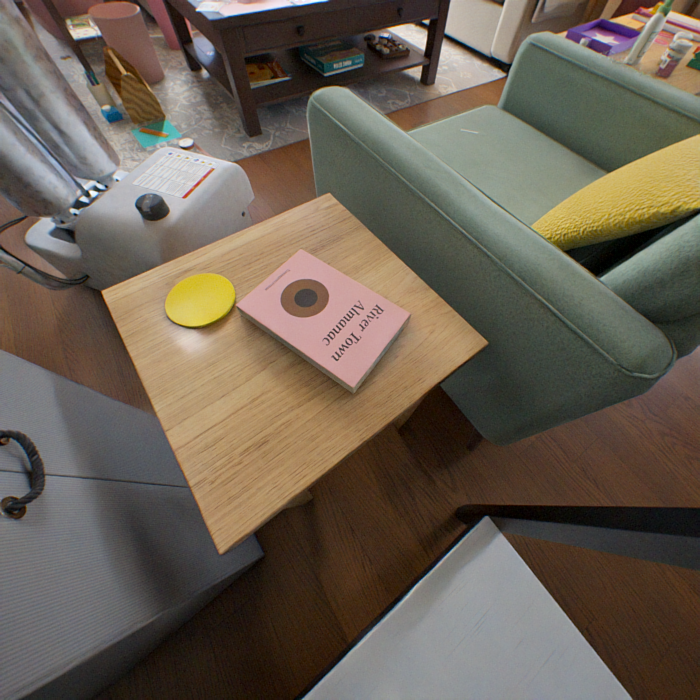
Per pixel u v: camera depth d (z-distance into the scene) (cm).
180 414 35.5
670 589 72.1
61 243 91.5
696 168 36.8
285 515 76.0
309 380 38.3
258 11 119.4
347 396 37.5
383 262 48.5
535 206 68.8
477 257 42.7
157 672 61.7
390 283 46.5
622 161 75.6
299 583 69.6
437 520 76.9
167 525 44.2
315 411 36.4
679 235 32.4
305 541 73.6
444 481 81.4
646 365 33.5
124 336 40.1
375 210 58.0
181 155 86.2
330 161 63.2
